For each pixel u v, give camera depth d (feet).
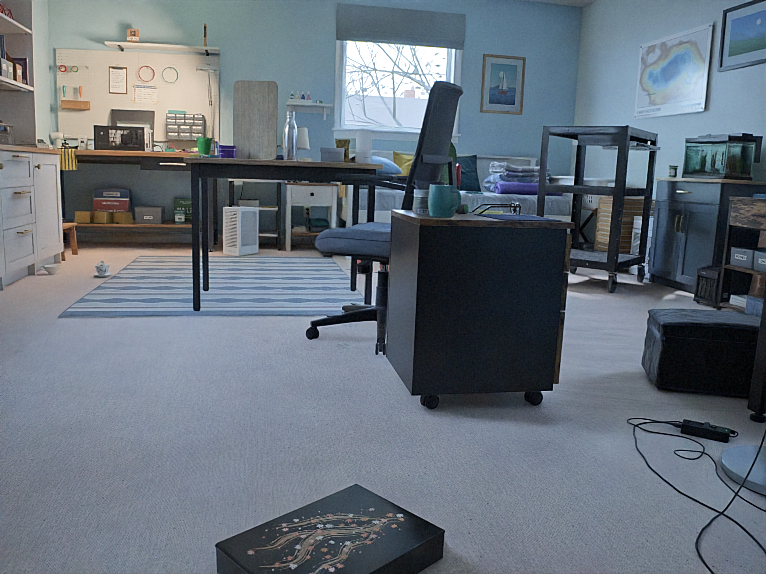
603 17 19.034
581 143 13.316
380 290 8.793
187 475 4.737
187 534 3.961
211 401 6.280
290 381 6.978
